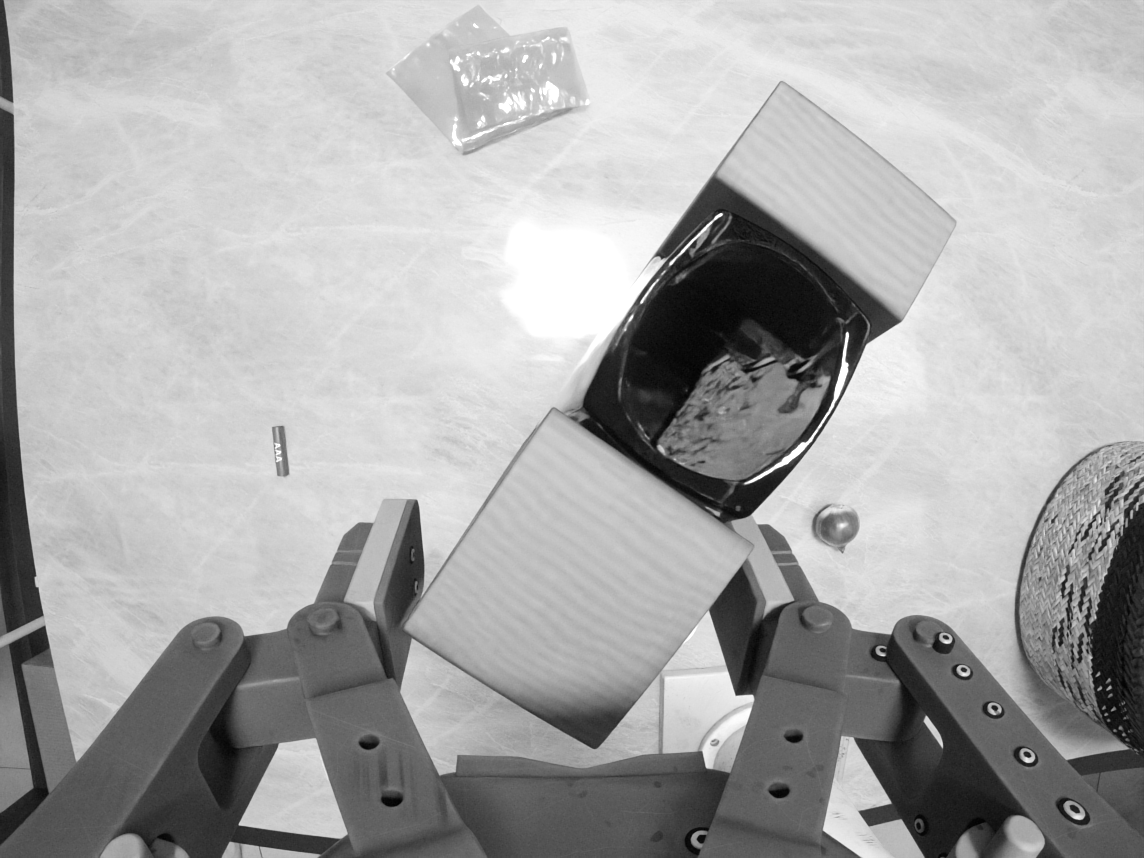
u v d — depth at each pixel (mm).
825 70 556
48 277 549
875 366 581
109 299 554
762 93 557
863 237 111
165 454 569
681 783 75
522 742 601
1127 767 637
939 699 84
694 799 73
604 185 561
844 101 559
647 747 605
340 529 579
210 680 84
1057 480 597
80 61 531
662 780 76
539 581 116
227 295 559
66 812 60
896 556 596
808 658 94
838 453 586
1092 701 478
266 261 558
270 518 577
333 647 94
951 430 588
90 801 62
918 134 563
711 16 549
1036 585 564
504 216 561
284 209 554
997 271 576
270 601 583
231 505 575
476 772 78
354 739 73
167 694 80
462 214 560
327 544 580
